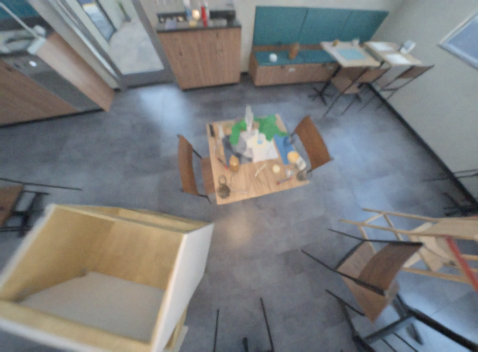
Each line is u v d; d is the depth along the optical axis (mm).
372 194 1589
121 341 441
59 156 1627
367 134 2012
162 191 1501
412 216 1027
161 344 473
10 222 1270
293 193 1558
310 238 1358
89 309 574
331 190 1591
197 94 2213
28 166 1547
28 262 548
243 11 1635
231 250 1287
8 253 1156
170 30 1389
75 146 1701
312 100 2252
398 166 1785
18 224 1267
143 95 2167
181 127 1899
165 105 2079
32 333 432
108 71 1881
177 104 2096
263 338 1015
